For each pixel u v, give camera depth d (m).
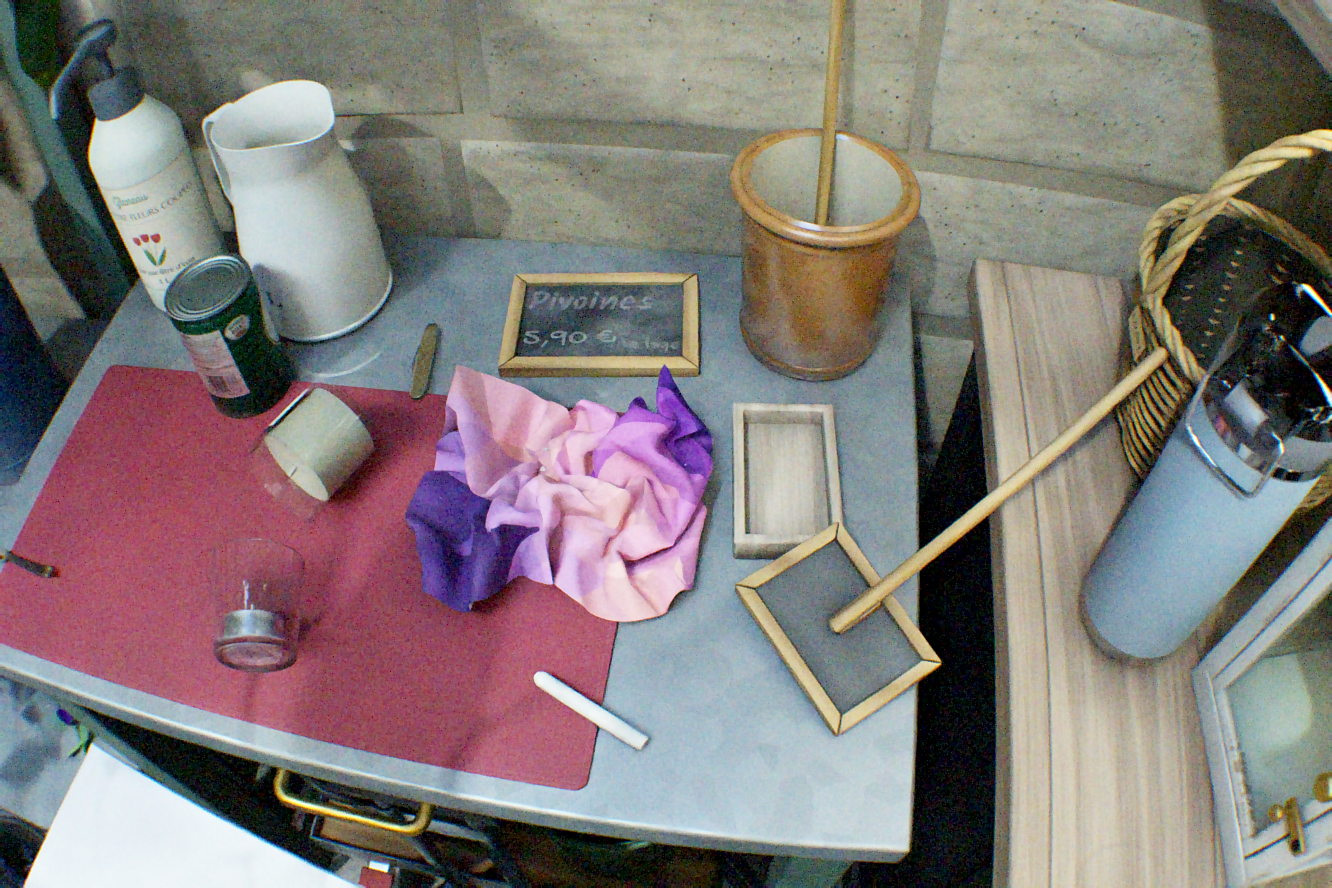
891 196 0.636
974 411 0.791
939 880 0.683
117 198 0.661
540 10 0.652
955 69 0.636
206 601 0.584
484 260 0.794
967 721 0.698
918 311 0.838
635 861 0.957
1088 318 0.698
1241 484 0.369
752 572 0.600
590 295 0.751
